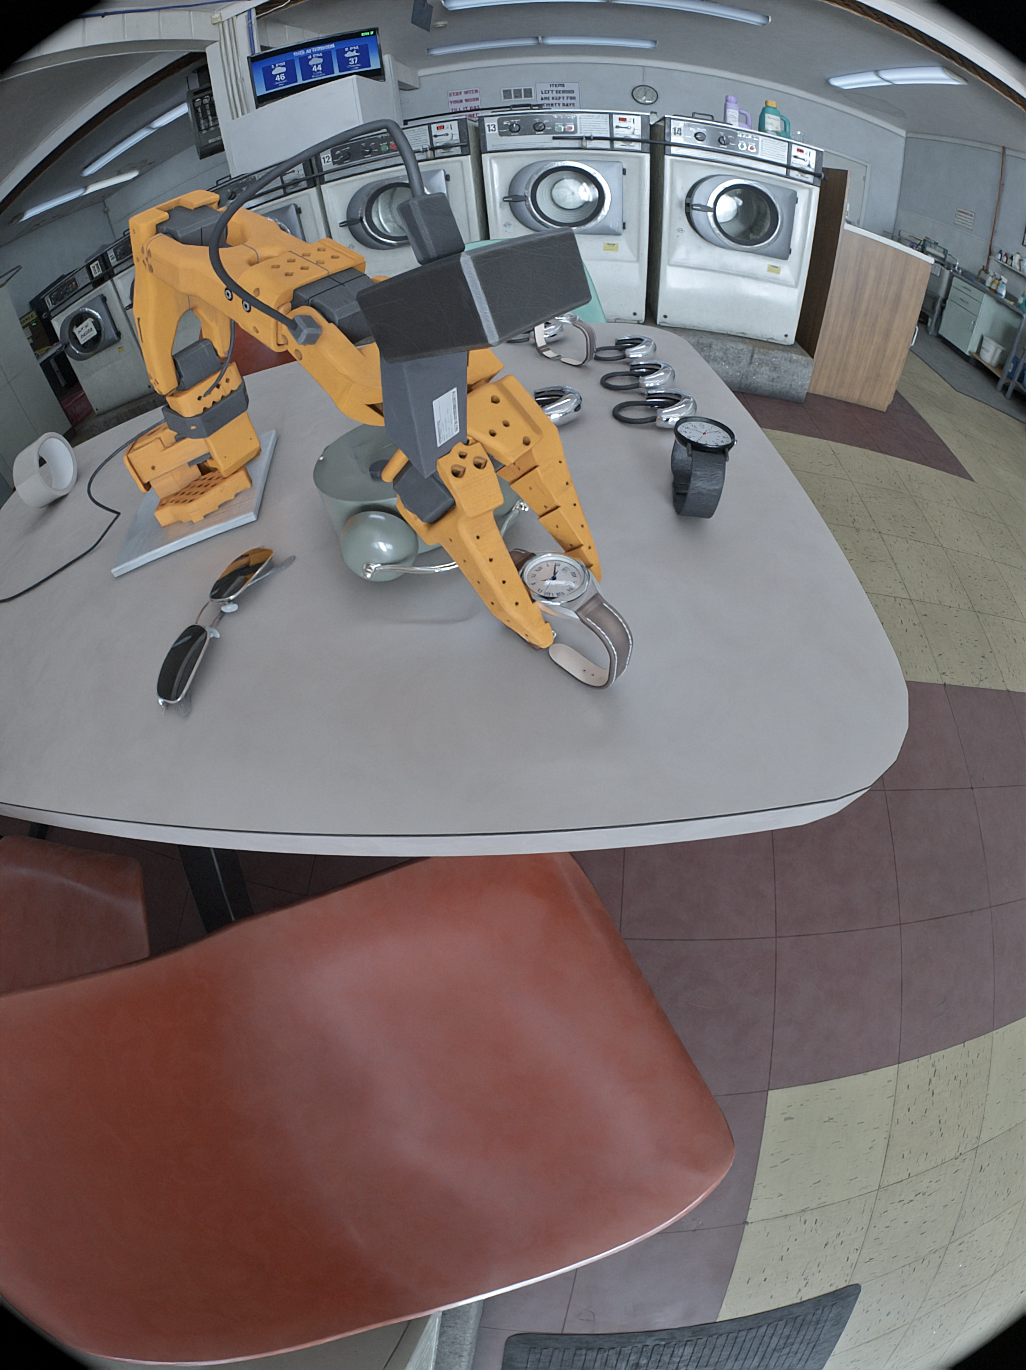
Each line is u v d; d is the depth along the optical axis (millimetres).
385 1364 136
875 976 705
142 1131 196
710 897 842
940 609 1166
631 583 271
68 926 428
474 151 1219
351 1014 406
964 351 2742
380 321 99
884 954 725
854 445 1653
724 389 407
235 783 220
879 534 1344
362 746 228
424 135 1081
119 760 231
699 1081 348
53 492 416
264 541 318
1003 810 828
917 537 1339
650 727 223
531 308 91
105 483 433
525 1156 322
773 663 237
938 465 1614
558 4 1044
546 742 223
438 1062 384
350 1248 230
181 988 318
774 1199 489
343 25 1025
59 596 325
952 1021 606
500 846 220
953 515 1415
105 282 1520
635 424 366
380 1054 389
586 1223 267
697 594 264
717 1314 327
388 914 448
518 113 989
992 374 2753
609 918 449
